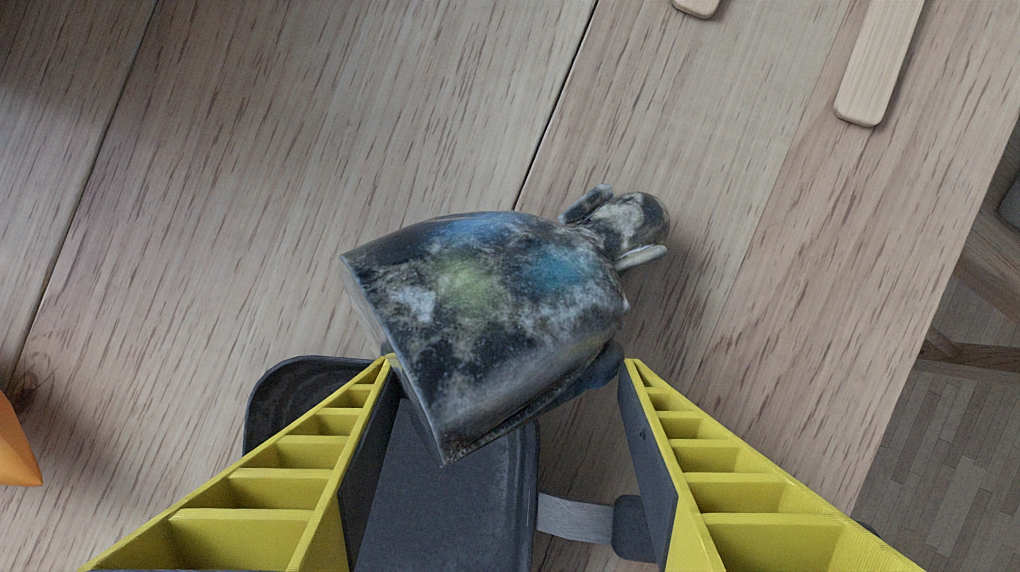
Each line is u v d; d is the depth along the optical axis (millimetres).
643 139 189
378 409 129
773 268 188
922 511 902
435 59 193
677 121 189
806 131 187
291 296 195
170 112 197
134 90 198
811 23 187
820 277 187
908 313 185
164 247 198
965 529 899
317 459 117
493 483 190
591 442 190
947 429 900
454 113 193
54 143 199
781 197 187
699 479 105
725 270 188
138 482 198
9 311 200
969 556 899
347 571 109
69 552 199
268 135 196
